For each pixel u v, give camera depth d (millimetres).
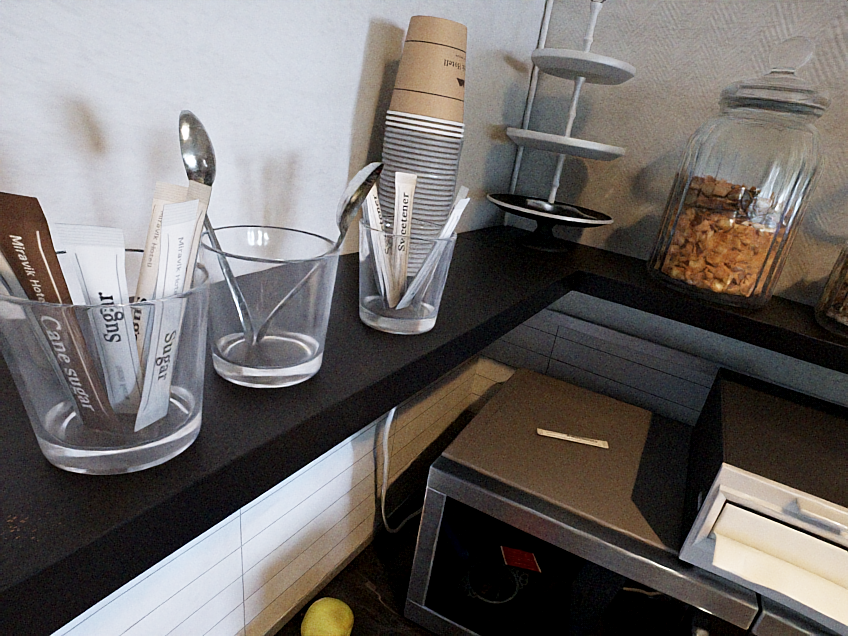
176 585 491
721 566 464
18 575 159
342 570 808
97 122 308
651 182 805
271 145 430
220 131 383
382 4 485
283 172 452
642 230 832
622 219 843
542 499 604
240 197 421
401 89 469
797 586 447
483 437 698
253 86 394
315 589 748
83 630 420
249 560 585
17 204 146
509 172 890
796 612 499
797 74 676
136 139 331
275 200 455
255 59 387
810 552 469
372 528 864
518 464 654
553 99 843
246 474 231
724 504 503
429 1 545
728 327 619
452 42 453
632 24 753
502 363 1027
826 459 530
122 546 182
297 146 456
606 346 909
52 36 285
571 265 707
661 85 758
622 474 672
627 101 788
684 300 636
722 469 484
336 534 756
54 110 291
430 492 635
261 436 240
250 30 375
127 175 333
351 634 708
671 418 888
